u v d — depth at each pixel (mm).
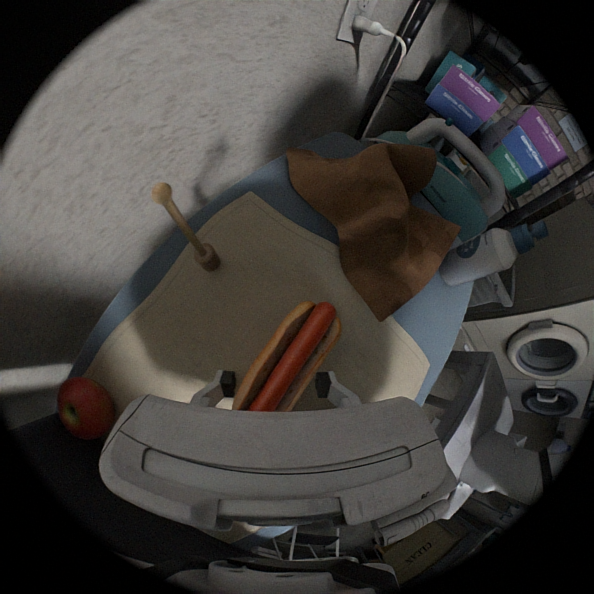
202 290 168
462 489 153
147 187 145
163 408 80
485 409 212
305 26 74
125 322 145
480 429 200
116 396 122
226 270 176
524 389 506
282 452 70
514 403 626
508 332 531
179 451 58
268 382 131
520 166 144
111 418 97
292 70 136
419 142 221
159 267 166
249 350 163
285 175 215
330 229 205
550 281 309
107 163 85
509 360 542
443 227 180
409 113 567
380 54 155
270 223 194
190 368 149
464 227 239
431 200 265
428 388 179
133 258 194
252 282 178
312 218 205
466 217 227
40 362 78
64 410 55
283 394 129
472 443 190
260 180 207
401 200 158
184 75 74
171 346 151
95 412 79
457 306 214
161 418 73
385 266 202
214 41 57
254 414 92
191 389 145
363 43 121
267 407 120
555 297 262
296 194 210
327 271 191
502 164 180
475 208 209
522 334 431
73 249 99
